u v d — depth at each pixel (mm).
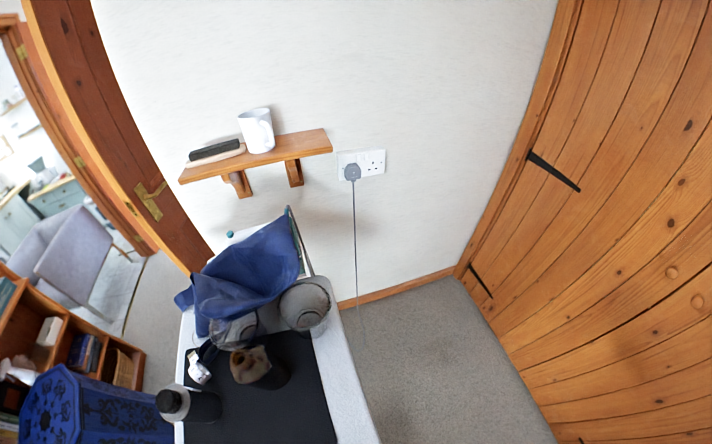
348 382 344
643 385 357
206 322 359
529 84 628
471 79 569
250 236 409
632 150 391
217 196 580
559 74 529
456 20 433
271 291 430
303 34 382
